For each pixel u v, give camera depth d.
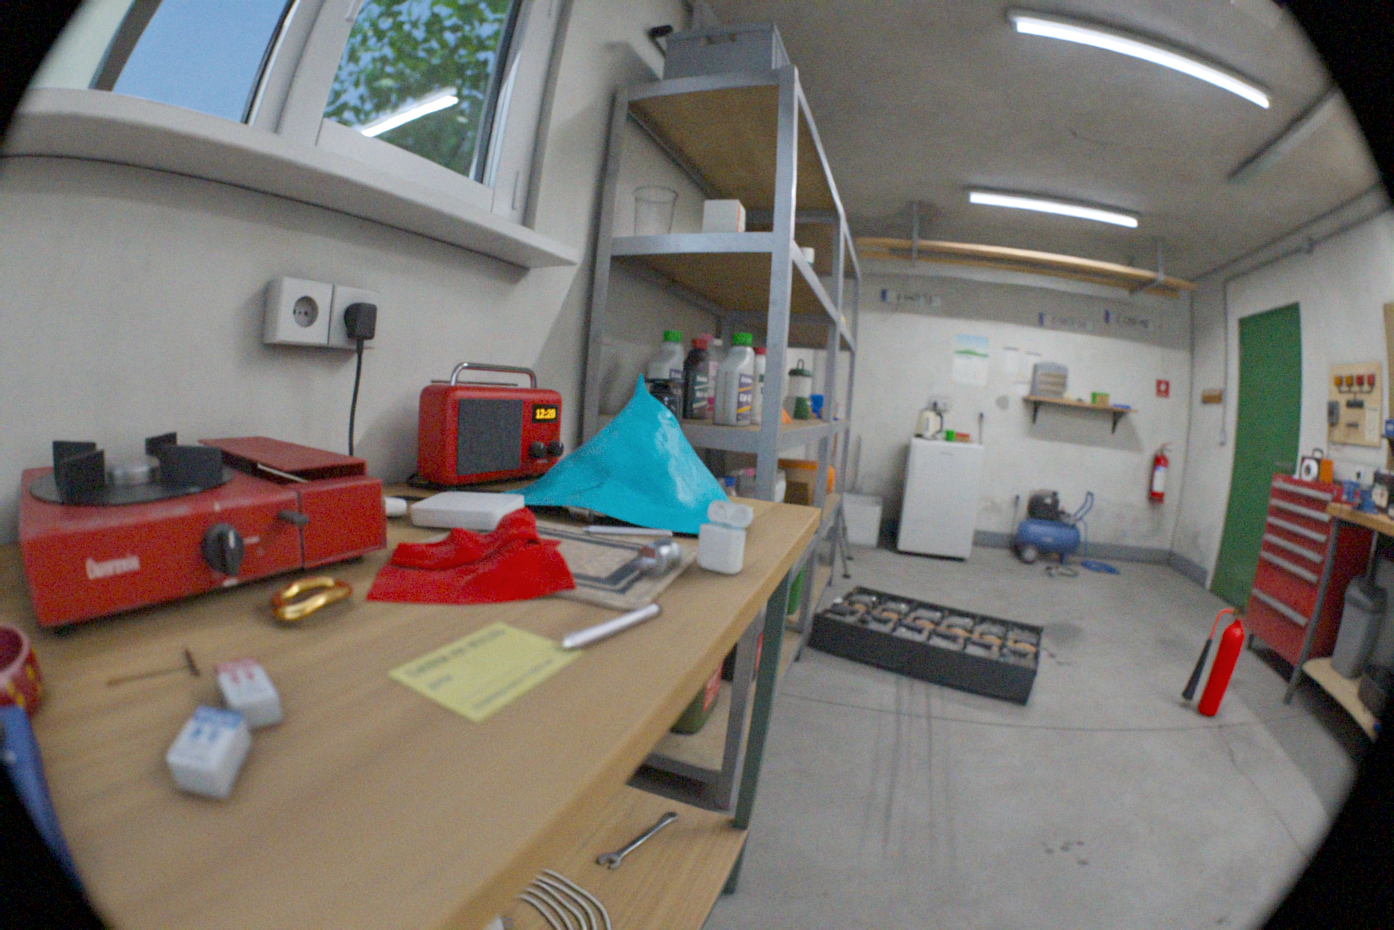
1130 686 1.664
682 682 0.309
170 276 0.403
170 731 0.150
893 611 2.294
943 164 2.671
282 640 0.267
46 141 0.161
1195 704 1.390
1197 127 1.356
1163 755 1.152
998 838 1.005
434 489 0.767
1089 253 3.446
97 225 0.291
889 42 1.656
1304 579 1.279
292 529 0.346
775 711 1.721
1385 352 0.814
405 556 0.446
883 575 3.313
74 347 0.297
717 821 0.917
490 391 0.788
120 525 0.209
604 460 0.754
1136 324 3.477
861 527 4.022
